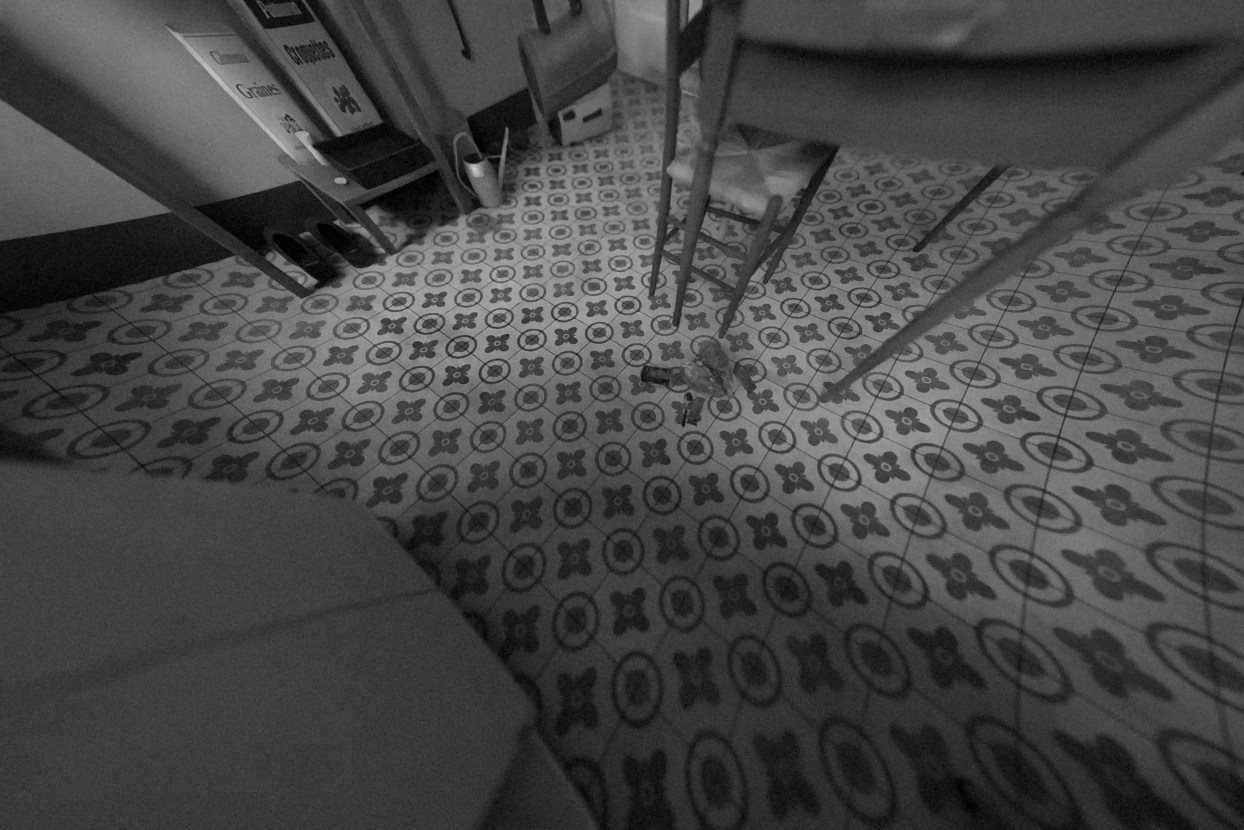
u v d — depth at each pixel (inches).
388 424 38.29
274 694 13.65
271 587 17.16
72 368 42.15
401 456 36.25
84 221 45.03
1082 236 49.73
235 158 48.55
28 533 14.61
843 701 25.83
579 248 54.35
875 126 20.58
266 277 50.21
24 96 33.45
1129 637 28.42
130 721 11.54
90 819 10.13
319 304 47.87
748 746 24.68
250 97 44.95
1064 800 24.54
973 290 22.98
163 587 14.84
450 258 53.22
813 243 53.10
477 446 36.65
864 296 46.92
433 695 17.72
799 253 52.09
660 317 46.20
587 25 60.24
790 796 23.77
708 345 39.67
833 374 40.53
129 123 43.91
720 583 29.38
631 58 81.94
